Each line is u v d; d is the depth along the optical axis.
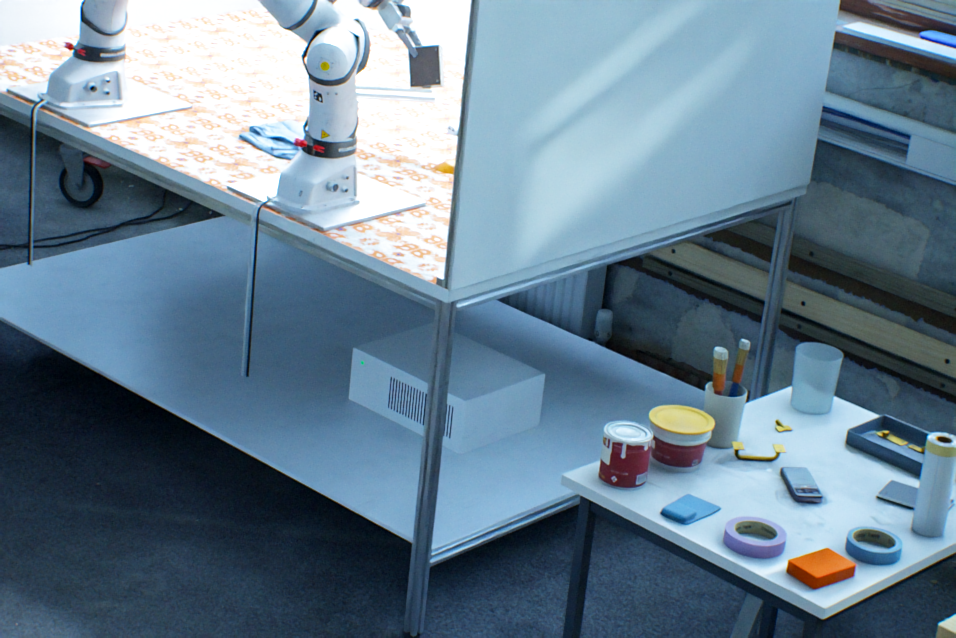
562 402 5.701
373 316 6.110
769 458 4.264
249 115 5.603
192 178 5.130
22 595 4.999
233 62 6.024
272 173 5.208
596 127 4.818
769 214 5.483
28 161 7.696
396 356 5.512
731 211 5.334
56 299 5.998
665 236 5.161
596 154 4.850
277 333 5.933
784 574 3.851
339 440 5.362
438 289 4.653
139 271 6.244
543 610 5.161
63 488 5.489
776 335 5.696
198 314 6.000
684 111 5.044
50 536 5.260
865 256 5.670
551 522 5.575
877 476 4.257
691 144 5.107
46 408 5.898
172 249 6.427
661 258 6.115
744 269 5.920
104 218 7.257
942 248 5.506
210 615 4.994
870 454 4.343
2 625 4.874
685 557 3.993
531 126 4.650
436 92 5.958
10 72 5.728
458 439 5.347
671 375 6.219
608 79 4.795
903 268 5.597
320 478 5.165
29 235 5.565
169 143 5.334
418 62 5.339
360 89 5.898
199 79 5.845
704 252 6.004
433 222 5.008
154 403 5.991
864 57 5.534
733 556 3.893
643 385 5.854
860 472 4.266
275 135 5.419
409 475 5.224
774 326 5.684
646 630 5.124
